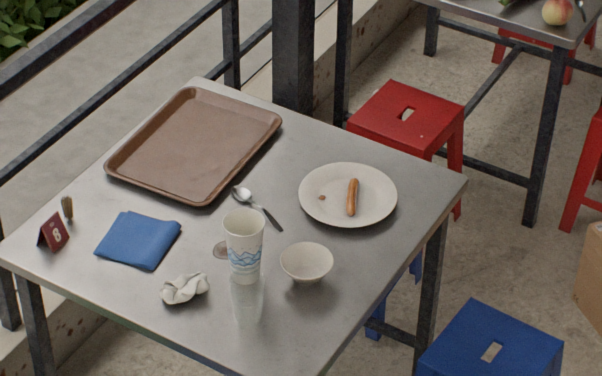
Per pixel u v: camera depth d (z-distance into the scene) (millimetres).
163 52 3340
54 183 3968
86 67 4478
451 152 3705
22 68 2810
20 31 4422
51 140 3021
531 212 3773
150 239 2658
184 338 2448
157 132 2963
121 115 4254
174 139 2942
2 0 4355
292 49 3693
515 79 4437
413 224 2718
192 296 2503
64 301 3257
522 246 3752
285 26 3654
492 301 3569
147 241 2653
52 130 3040
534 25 3353
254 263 2528
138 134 2928
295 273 2580
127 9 4787
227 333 2460
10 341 3139
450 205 2780
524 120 4247
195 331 2463
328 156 2902
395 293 3590
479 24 4719
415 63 4510
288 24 3642
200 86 3117
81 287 2556
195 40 4622
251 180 2830
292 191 2802
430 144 3428
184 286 2523
